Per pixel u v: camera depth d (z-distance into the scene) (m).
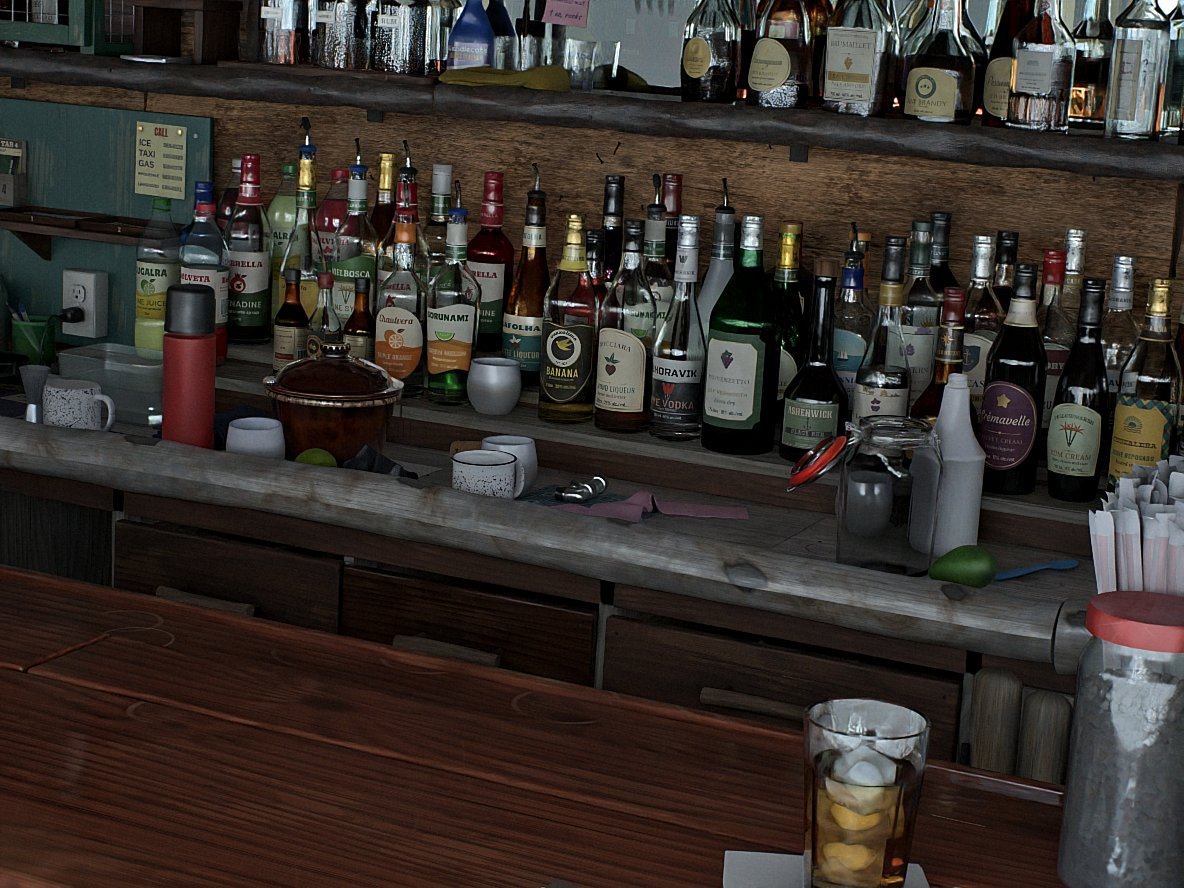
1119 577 1.365
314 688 1.607
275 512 3.054
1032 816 1.548
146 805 1.367
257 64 3.646
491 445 3.138
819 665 2.775
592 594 2.927
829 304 3.183
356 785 1.421
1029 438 3.066
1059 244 3.335
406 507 2.938
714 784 1.462
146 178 3.997
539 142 3.692
